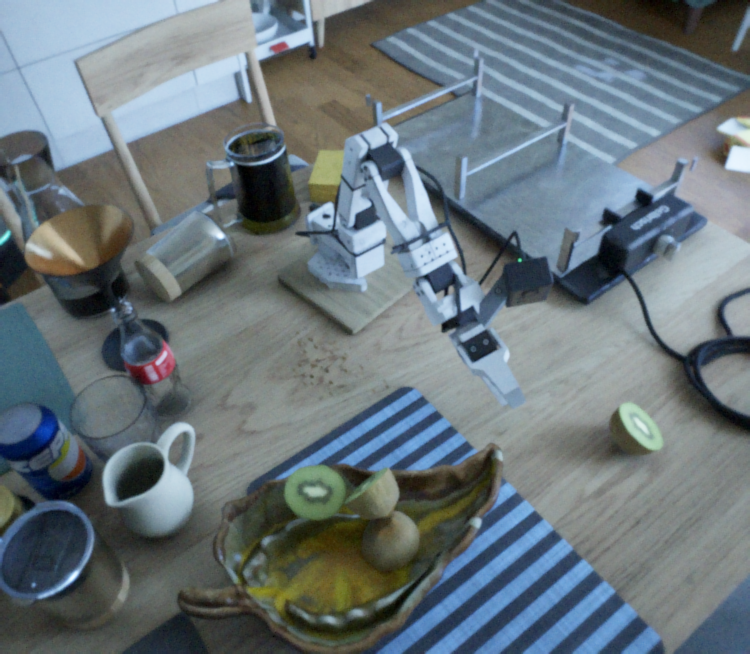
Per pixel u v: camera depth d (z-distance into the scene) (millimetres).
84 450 727
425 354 789
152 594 612
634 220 815
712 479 654
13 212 1231
